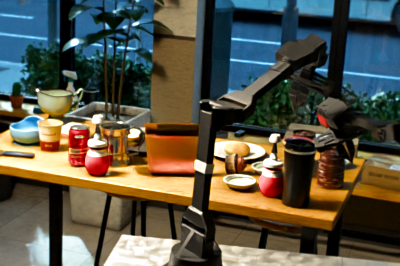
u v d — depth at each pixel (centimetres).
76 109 481.6
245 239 440.0
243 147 265.4
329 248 276.3
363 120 205.5
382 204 434.1
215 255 194.8
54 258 315.2
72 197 446.1
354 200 438.8
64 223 449.3
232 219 465.3
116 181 238.4
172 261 194.5
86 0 449.1
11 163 249.6
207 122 187.7
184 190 233.8
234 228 454.1
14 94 494.6
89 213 445.4
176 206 475.2
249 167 257.0
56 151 263.1
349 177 252.3
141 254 212.7
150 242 220.4
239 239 439.6
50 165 249.5
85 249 417.7
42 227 442.4
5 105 501.3
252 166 250.7
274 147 229.3
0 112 491.3
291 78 210.7
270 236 445.7
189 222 198.6
